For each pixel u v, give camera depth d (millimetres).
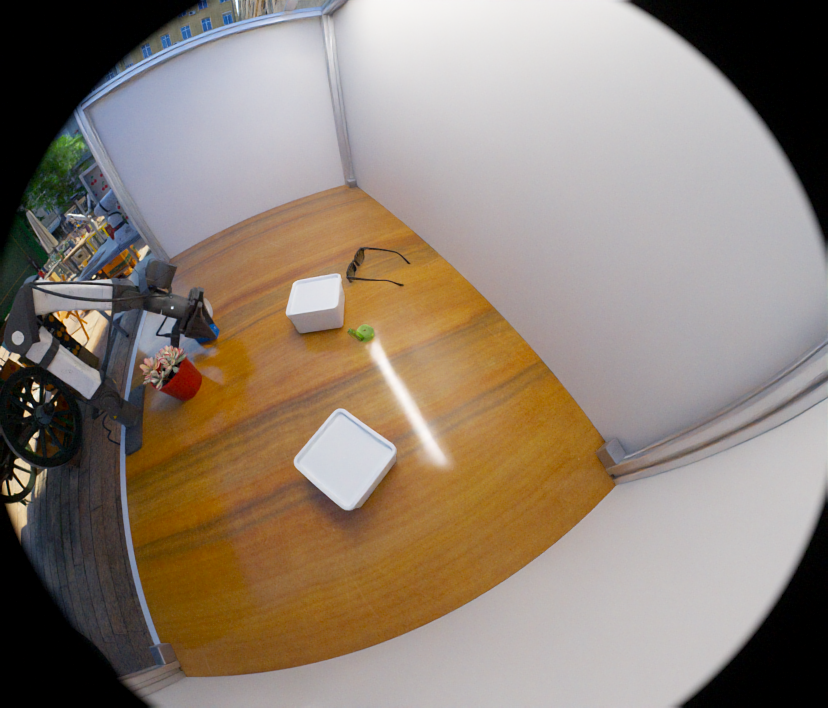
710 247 149
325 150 877
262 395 484
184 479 383
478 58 231
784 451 77
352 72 522
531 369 507
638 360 302
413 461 419
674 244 188
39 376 737
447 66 285
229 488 384
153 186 571
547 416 454
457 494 389
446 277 653
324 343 548
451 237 613
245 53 371
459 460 418
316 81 597
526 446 426
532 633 155
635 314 280
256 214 956
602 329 346
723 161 88
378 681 161
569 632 129
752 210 87
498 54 203
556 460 410
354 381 499
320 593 303
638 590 121
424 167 546
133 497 345
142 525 317
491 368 509
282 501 380
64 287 193
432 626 265
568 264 352
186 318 461
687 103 80
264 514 365
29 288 118
